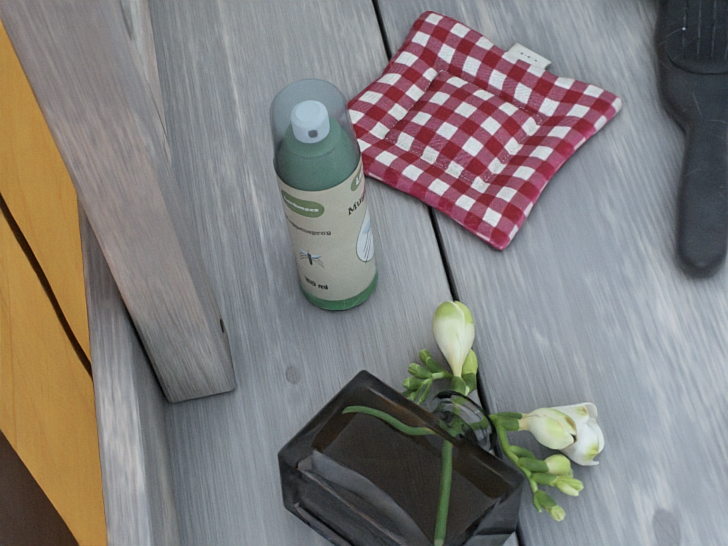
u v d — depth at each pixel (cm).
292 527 69.1
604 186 77.0
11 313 99.3
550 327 72.8
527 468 65.0
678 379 70.0
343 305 74.9
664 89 78.1
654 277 73.4
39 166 122.5
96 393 64.5
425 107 80.7
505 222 75.4
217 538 69.5
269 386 73.7
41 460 99.2
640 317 72.2
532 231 76.2
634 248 74.5
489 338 73.1
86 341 127.4
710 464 67.3
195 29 88.8
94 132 54.8
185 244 62.1
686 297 72.4
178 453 72.5
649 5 83.5
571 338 72.2
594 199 76.7
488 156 78.3
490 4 85.7
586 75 81.5
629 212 75.8
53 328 113.1
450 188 77.3
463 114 79.5
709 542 65.2
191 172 82.5
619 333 71.9
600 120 78.4
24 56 50.7
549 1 85.0
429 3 86.6
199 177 82.2
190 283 64.5
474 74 81.9
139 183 57.8
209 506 70.5
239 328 76.0
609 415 69.5
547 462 65.1
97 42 50.6
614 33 82.8
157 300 65.3
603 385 70.5
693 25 79.2
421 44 83.2
